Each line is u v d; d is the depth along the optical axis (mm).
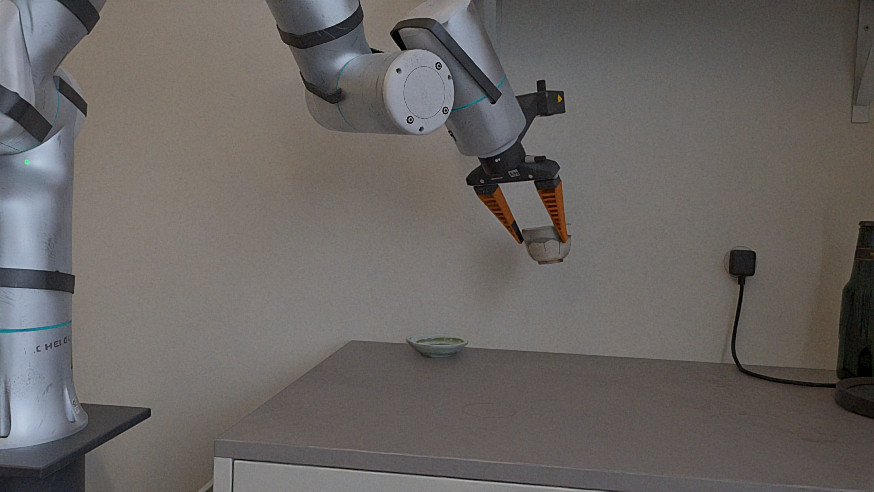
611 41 1233
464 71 952
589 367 1166
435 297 1296
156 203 1356
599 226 1252
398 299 1305
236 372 1353
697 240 1232
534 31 1249
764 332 1226
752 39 1204
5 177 831
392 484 752
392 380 1041
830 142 1196
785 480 712
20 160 845
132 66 1348
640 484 719
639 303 1250
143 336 1374
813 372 1186
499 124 992
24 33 755
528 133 1260
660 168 1234
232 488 779
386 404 922
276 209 1326
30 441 826
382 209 1300
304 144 1313
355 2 964
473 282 1286
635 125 1235
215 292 1350
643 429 857
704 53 1215
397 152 1291
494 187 1109
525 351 1271
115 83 1354
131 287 1371
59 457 793
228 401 1358
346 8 948
